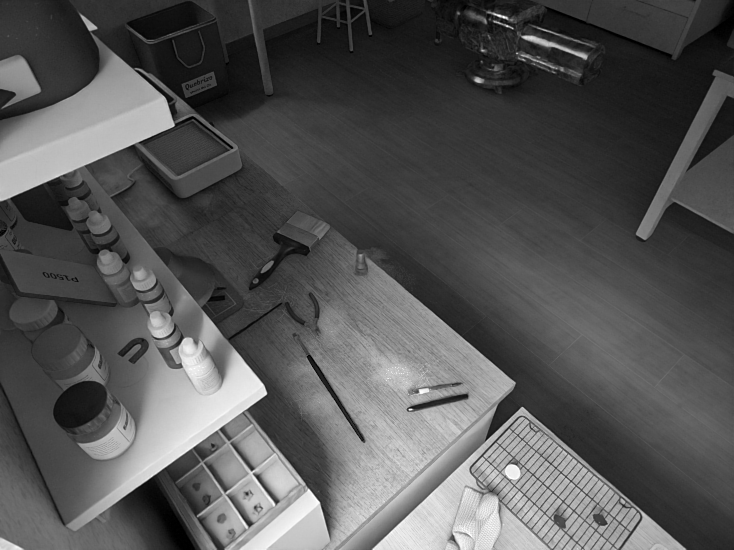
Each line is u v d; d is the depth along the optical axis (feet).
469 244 7.634
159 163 4.577
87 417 1.349
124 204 4.614
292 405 3.346
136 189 4.740
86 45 0.914
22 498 1.239
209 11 10.328
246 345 3.644
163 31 9.820
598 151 8.960
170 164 4.630
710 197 7.026
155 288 1.696
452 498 2.959
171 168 4.613
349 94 10.285
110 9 9.432
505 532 2.839
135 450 1.515
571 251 7.502
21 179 0.817
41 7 0.845
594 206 8.089
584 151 8.969
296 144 9.278
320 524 2.537
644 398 6.022
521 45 9.381
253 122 9.744
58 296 1.668
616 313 6.792
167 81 9.405
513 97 10.088
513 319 6.768
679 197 7.040
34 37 0.836
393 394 3.380
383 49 11.412
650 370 6.251
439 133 9.394
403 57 11.169
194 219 4.471
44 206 2.025
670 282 7.100
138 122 0.887
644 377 6.194
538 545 2.795
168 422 1.568
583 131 9.336
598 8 11.511
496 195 8.301
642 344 6.484
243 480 2.350
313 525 2.474
